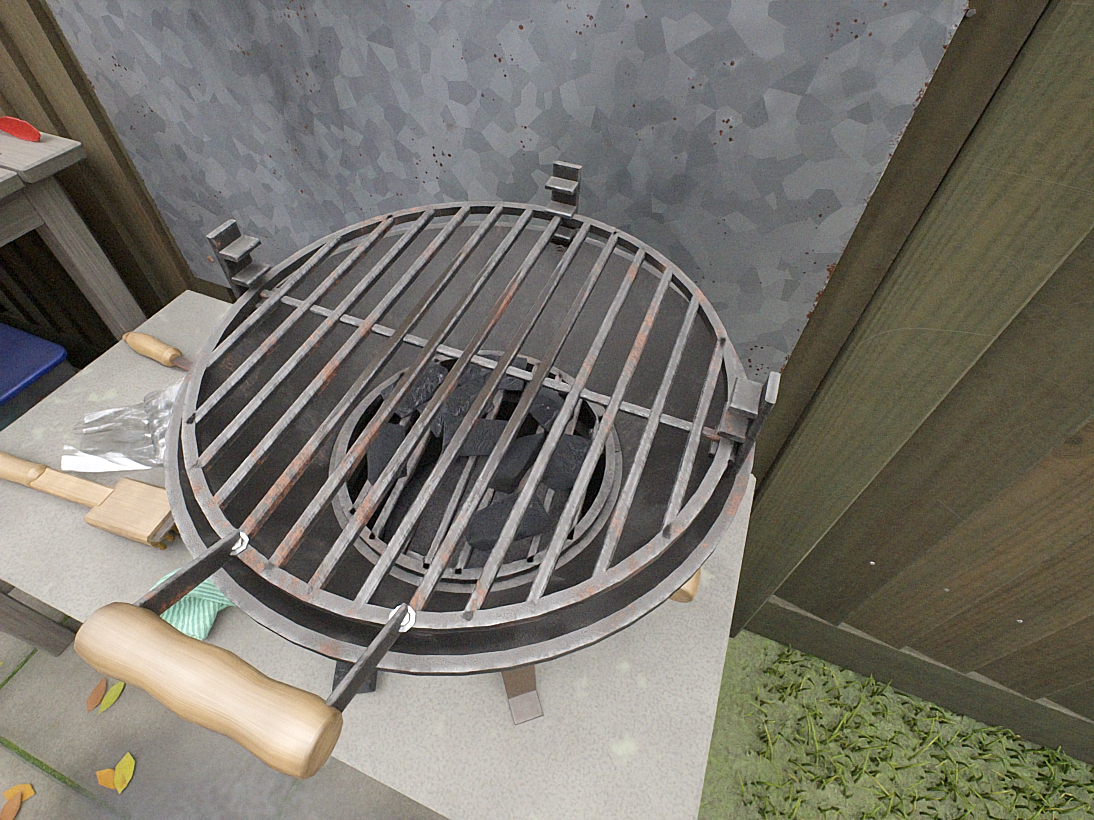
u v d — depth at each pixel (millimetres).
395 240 463
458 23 461
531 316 365
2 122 743
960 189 410
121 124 704
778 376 279
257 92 588
